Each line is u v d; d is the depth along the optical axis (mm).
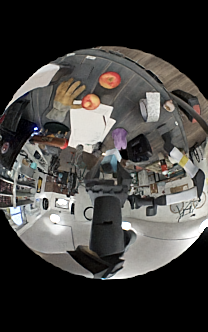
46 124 293
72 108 236
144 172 3588
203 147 888
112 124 361
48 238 628
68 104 213
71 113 281
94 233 68
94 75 121
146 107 178
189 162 200
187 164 209
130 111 281
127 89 179
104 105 259
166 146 321
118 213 101
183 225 785
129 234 90
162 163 516
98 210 102
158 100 133
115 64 72
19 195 522
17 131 128
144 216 2961
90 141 493
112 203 112
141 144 379
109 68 92
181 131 301
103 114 304
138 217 3265
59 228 1477
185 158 223
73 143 508
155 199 298
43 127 306
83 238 1333
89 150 599
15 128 104
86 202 3086
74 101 223
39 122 269
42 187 2180
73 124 348
